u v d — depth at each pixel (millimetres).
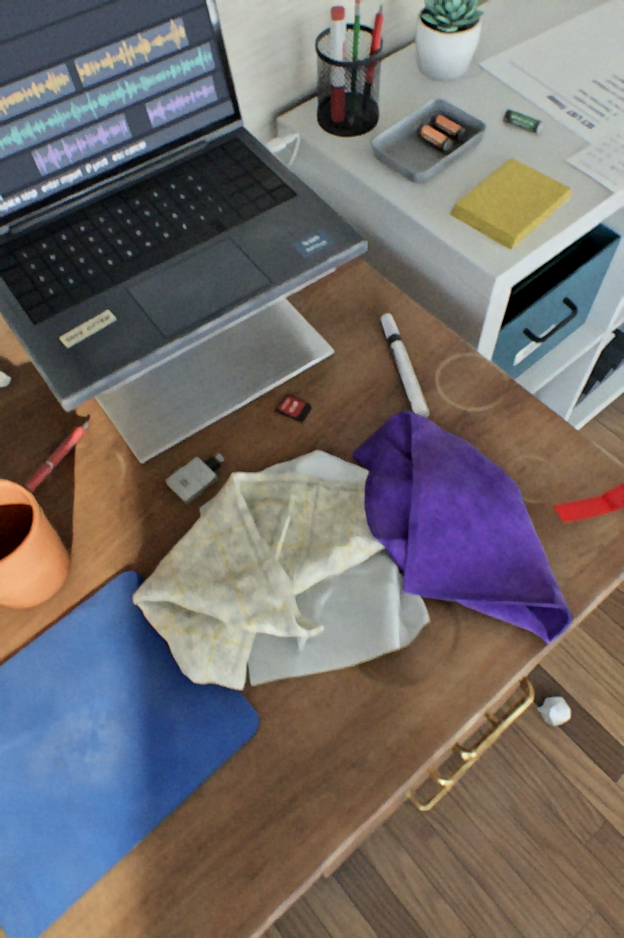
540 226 860
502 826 1234
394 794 578
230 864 557
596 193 886
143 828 567
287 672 624
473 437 744
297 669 627
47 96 669
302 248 693
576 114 961
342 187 950
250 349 804
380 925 1169
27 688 624
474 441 742
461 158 926
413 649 635
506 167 891
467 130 945
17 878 553
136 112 720
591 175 899
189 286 672
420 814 1246
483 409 761
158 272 683
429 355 800
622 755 1285
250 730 601
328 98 918
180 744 597
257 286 670
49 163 701
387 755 592
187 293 668
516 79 1003
